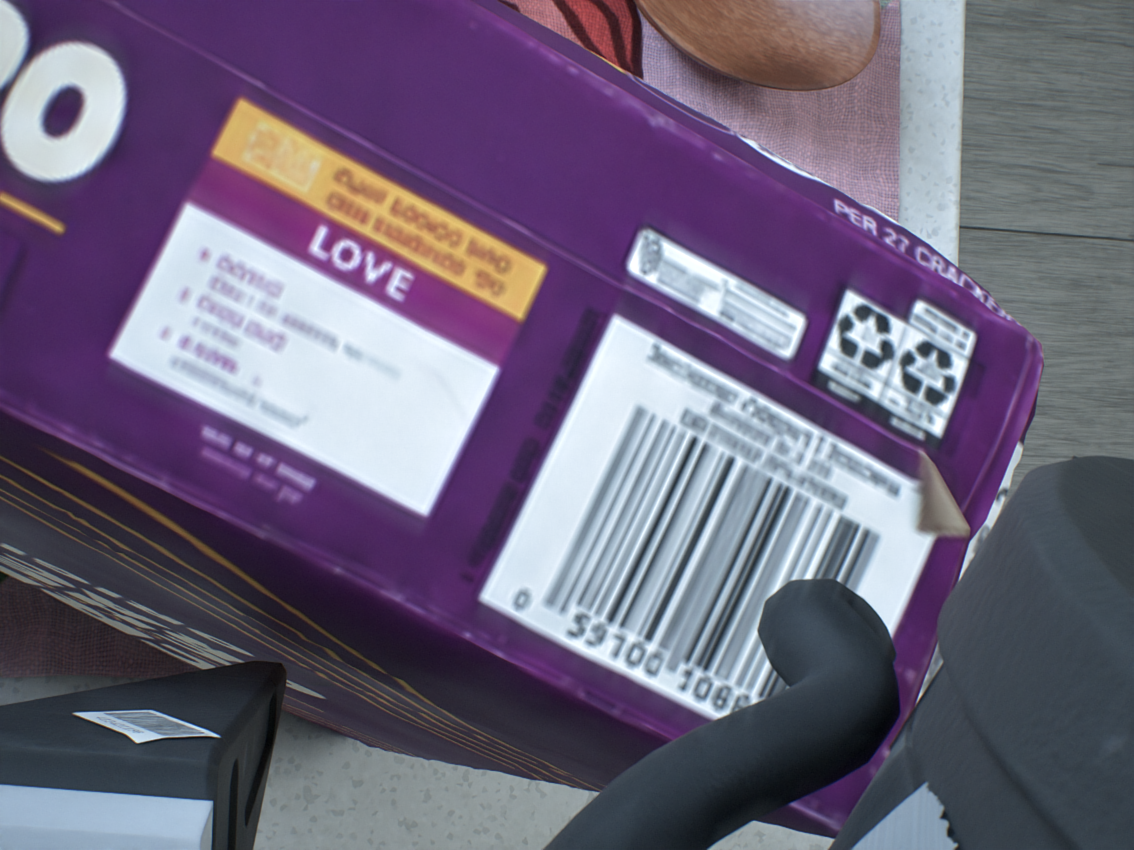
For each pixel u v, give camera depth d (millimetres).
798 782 112
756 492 262
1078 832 91
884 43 503
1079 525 101
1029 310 1525
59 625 449
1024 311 1524
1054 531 100
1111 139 1545
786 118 496
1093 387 1537
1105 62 1545
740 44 482
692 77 489
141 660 453
